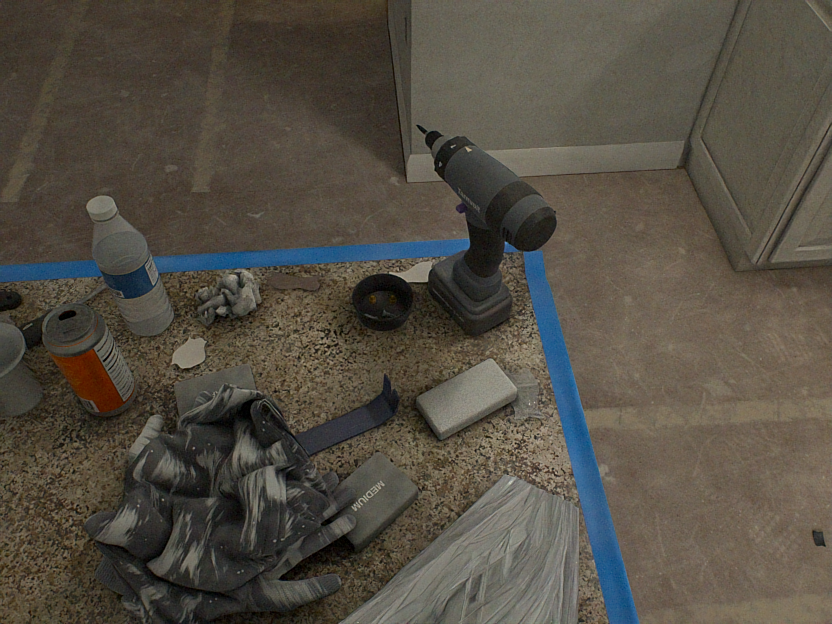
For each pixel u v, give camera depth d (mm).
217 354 972
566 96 2364
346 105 2844
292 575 789
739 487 1849
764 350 2119
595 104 2398
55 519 826
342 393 935
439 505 841
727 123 2262
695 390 2030
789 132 1937
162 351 974
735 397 2017
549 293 1036
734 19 2180
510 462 876
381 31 3182
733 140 2232
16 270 1059
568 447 888
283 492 732
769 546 1753
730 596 1679
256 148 2674
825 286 2276
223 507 743
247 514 715
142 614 704
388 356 972
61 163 2613
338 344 984
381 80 2951
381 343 985
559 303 2223
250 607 742
